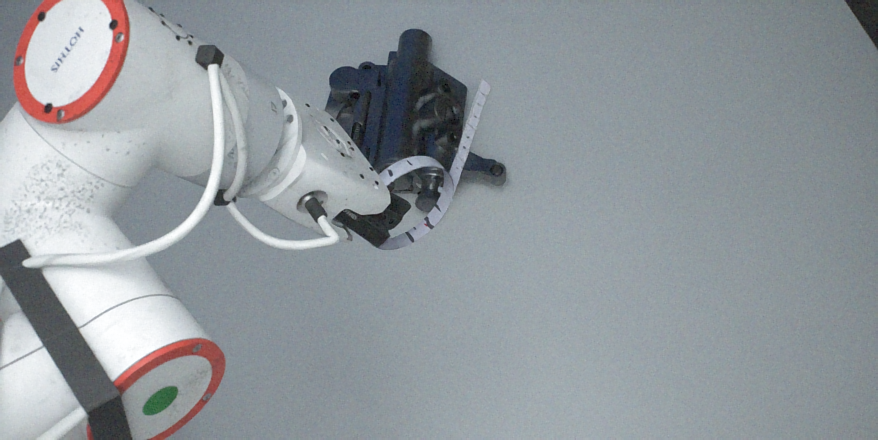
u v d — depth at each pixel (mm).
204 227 1201
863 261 1115
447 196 883
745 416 1047
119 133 587
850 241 1127
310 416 1083
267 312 1143
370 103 1212
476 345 1106
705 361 1077
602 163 1198
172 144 614
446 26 1310
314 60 1302
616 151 1204
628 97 1238
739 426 1042
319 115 776
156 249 560
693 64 1253
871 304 1092
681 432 1044
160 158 624
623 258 1140
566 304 1119
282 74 1295
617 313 1110
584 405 1065
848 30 1258
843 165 1172
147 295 565
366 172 757
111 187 603
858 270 1111
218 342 1131
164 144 611
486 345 1105
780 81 1231
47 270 566
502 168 1163
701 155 1193
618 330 1101
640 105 1231
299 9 1342
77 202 596
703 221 1153
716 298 1109
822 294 1101
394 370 1100
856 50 1243
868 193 1153
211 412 1094
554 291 1128
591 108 1235
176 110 598
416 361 1103
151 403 563
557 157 1207
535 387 1079
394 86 1201
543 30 1295
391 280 1150
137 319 551
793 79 1231
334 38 1315
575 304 1119
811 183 1164
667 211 1162
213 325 1141
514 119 1236
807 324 1087
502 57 1280
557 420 1060
